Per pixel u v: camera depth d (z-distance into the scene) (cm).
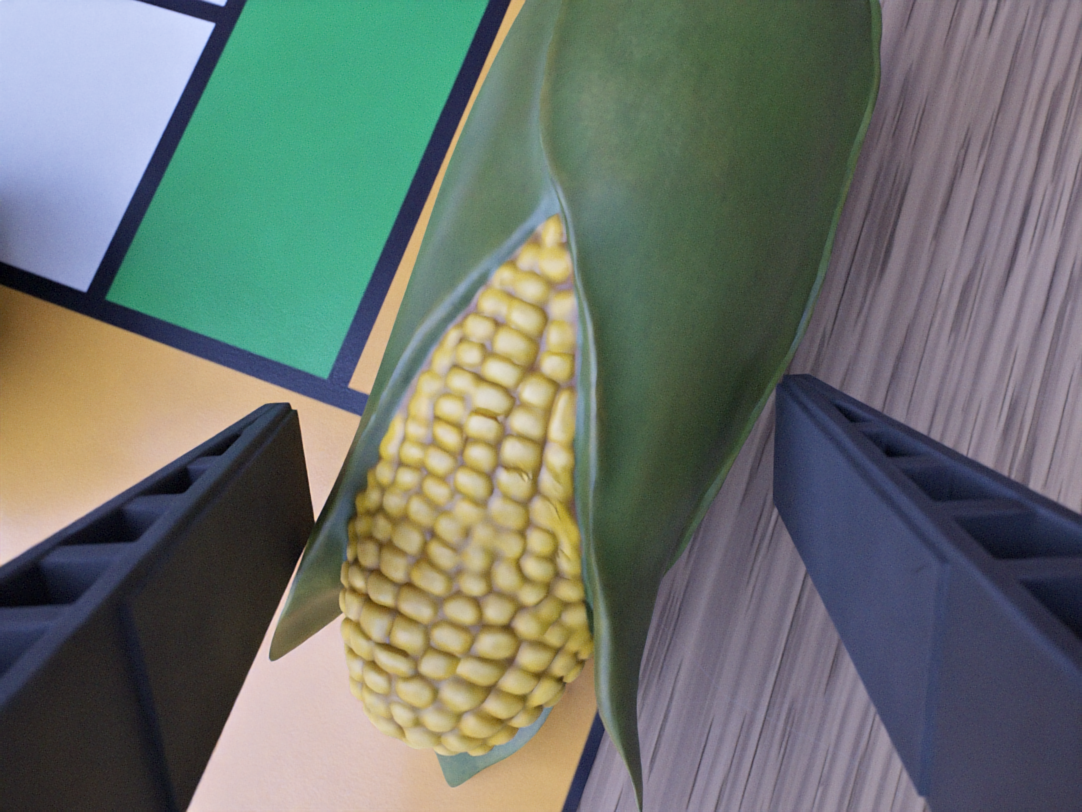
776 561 16.4
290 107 19.5
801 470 12.4
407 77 19.3
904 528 8.8
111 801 7.9
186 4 20.4
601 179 11.6
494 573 11.7
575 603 12.1
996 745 7.3
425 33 19.5
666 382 11.8
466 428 11.8
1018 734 7.0
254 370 18.3
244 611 11.1
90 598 8.1
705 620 16.3
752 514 16.6
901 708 9.1
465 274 12.1
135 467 18.2
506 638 11.8
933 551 8.3
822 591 11.7
